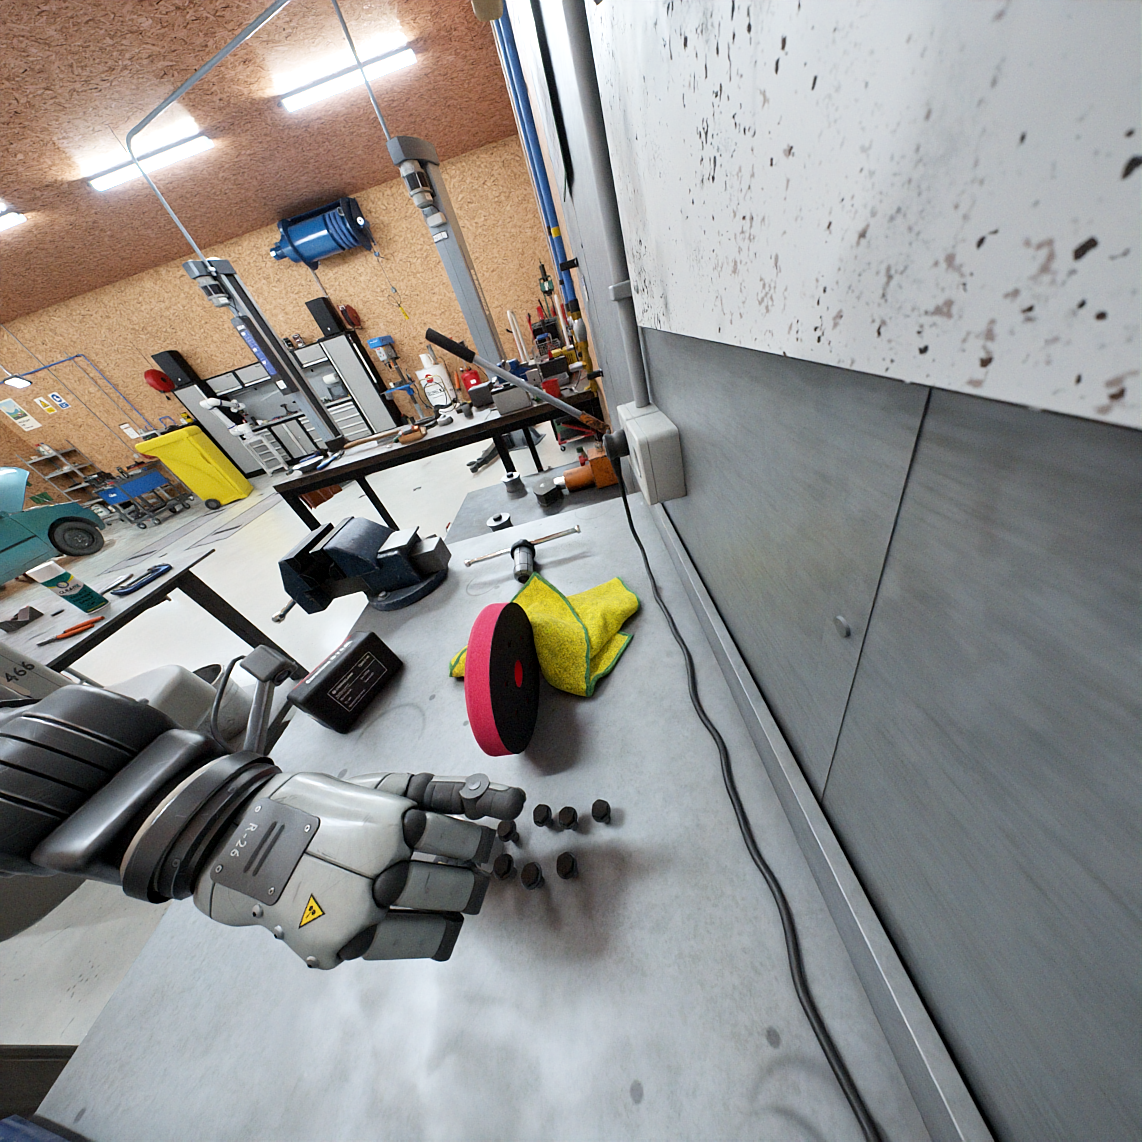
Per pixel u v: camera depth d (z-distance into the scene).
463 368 7.922
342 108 4.206
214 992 0.298
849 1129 0.187
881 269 0.077
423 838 0.185
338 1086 0.242
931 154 0.062
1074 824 0.088
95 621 1.153
